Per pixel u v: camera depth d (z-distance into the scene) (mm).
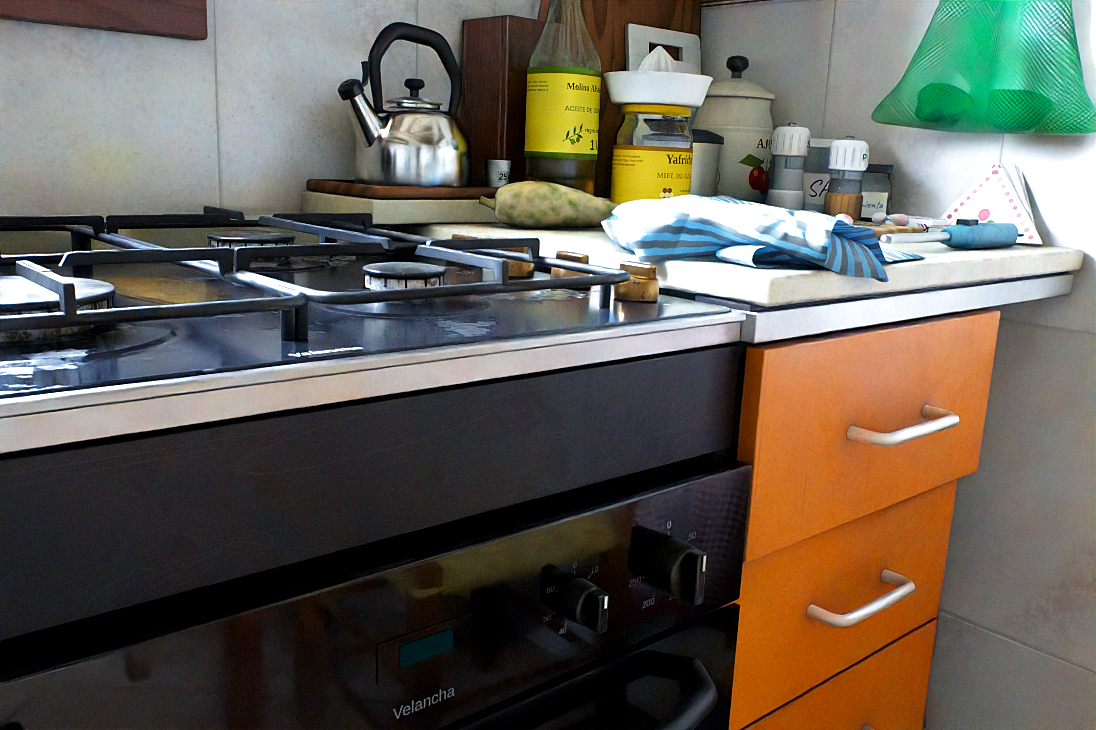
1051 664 1174
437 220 1043
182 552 463
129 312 437
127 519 443
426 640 545
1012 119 1069
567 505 628
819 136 1337
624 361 650
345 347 515
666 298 746
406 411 535
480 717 590
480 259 592
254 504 484
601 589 640
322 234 741
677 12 1409
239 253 580
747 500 734
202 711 462
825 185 1273
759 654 829
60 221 739
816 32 1322
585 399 627
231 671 469
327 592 497
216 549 475
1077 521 1132
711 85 1333
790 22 1352
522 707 611
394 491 540
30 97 909
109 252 531
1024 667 1200
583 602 604
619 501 639
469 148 1088
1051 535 1157
